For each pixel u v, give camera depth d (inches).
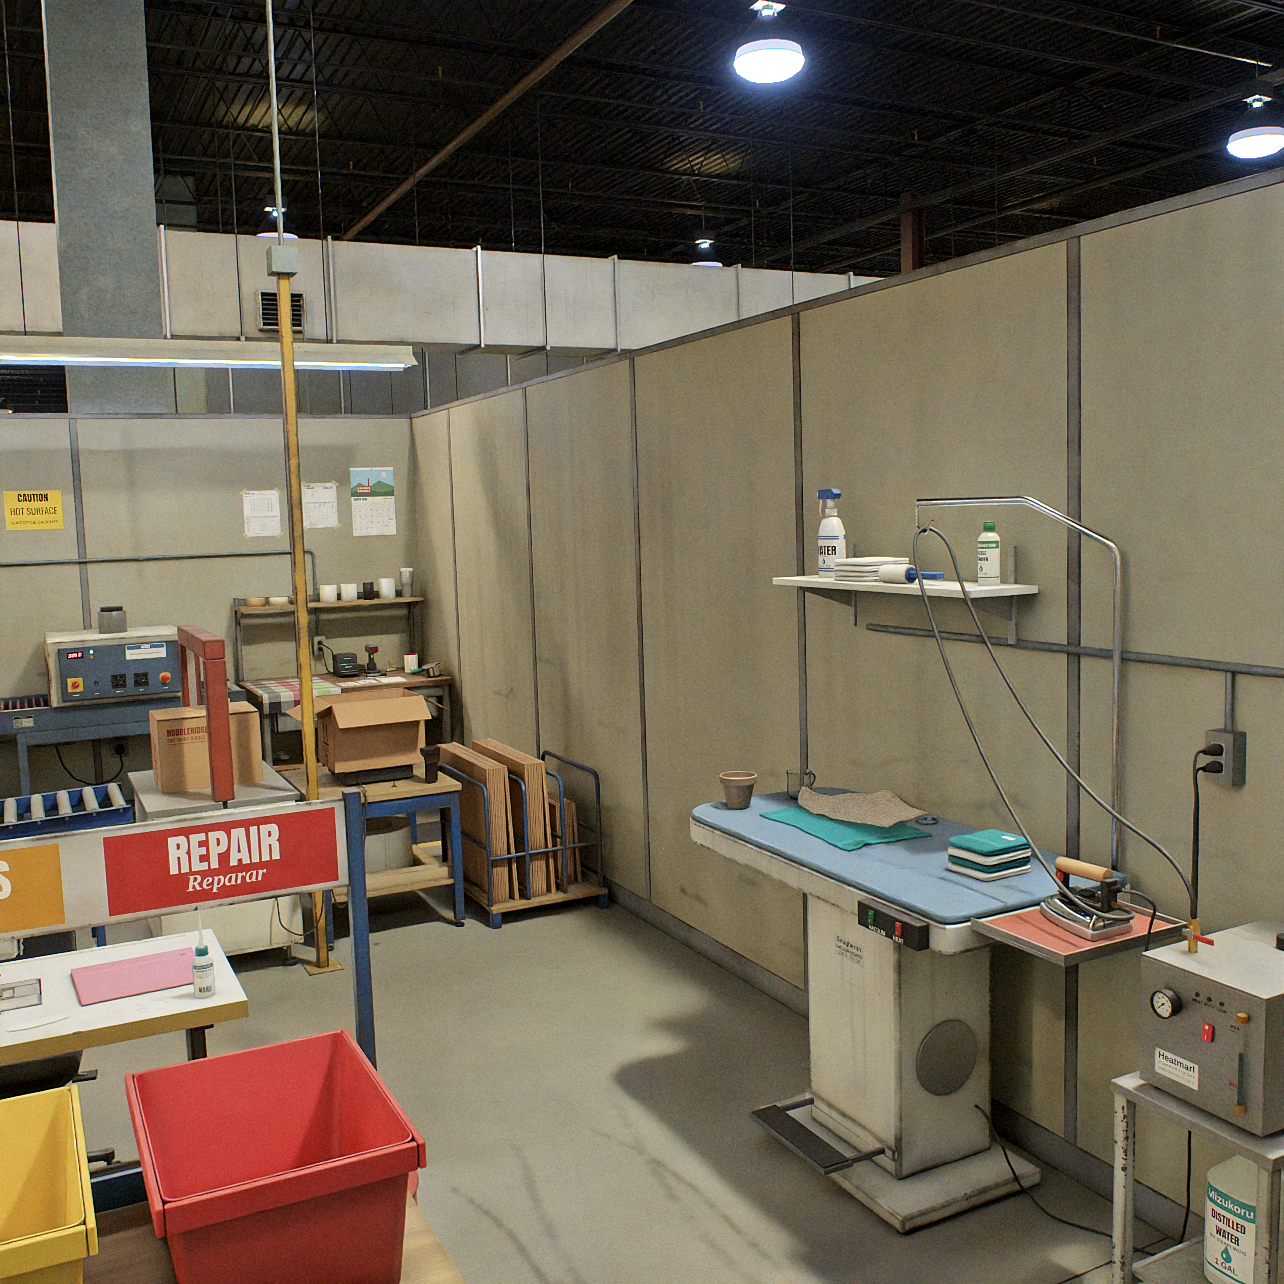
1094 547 121.11
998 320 130.40
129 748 292.78
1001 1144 127.00
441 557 303.69
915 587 129.25
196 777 201.38
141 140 287.78
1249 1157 88.10
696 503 190.22
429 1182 133.18
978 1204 123.77
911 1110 126.04
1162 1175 118.88
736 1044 165.44
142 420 288.78
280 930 197.25
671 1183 131.54
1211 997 91.61
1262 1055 88.01
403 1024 175.37
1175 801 114.63
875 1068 128.07
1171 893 115.76
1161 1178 119.02
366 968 92.65
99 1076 161.12
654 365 199.02
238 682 299.22
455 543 293.47
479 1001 182.94
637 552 208.93
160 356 250.14
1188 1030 93.68
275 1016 179.46
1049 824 129.16
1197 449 109.74
